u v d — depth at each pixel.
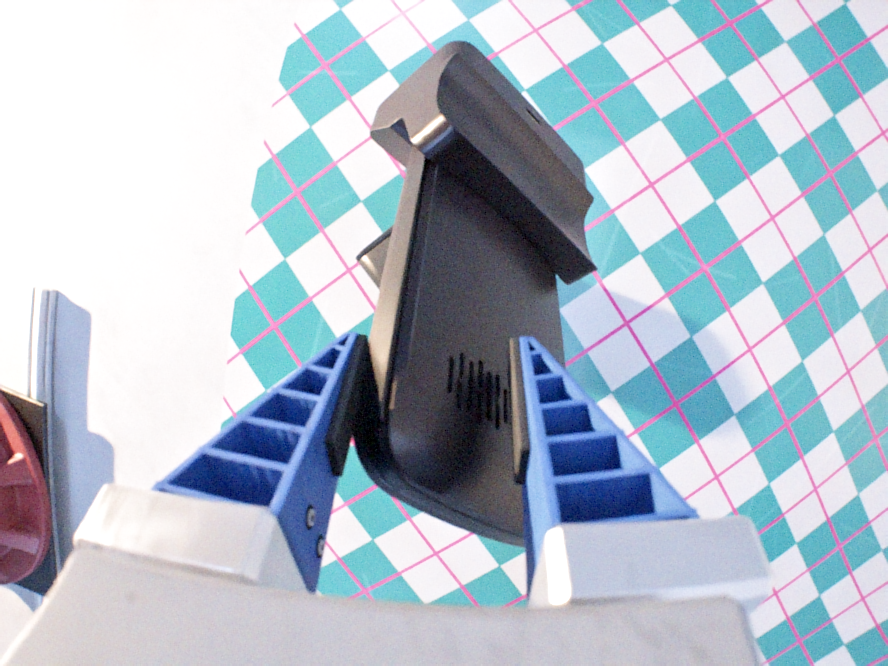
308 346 0.338
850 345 0.306
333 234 0.330
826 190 0.299
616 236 0.315
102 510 0.056
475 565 0.342
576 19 0.304
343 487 0.345
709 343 0.316
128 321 0.351
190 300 0.345
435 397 0.098
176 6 0.326
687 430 0.322
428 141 0.138
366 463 0.092
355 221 0.328
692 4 0.295
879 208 0.295
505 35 0.309
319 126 0.324
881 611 0.320
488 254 0.137
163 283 0.346
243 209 0.336
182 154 0.336
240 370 0.344
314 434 0.079
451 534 0.342
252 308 0.339
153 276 0.346
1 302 0.363
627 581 0.050
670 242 0.313
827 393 0.311
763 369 0.314
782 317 0.310
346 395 0.094
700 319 0.315
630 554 0.053
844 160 0.295
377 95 0.319
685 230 0.311
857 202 0.297
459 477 0.094
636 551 0.053
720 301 0.313
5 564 0.348
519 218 0.156
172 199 0.340
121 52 0.333
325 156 0.326
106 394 0.359
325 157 0.326
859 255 0.300
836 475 0.315
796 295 0.308
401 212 0.134
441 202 0.135
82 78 0.338
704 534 0.054
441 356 0.105
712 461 0.322
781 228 0.305
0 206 0.355
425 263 0.117
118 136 0.339
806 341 0.310
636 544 0.054
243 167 0.333
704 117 0.303
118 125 0.339
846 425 0.311
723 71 0.298
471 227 0.138
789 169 0.300
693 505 0.326
